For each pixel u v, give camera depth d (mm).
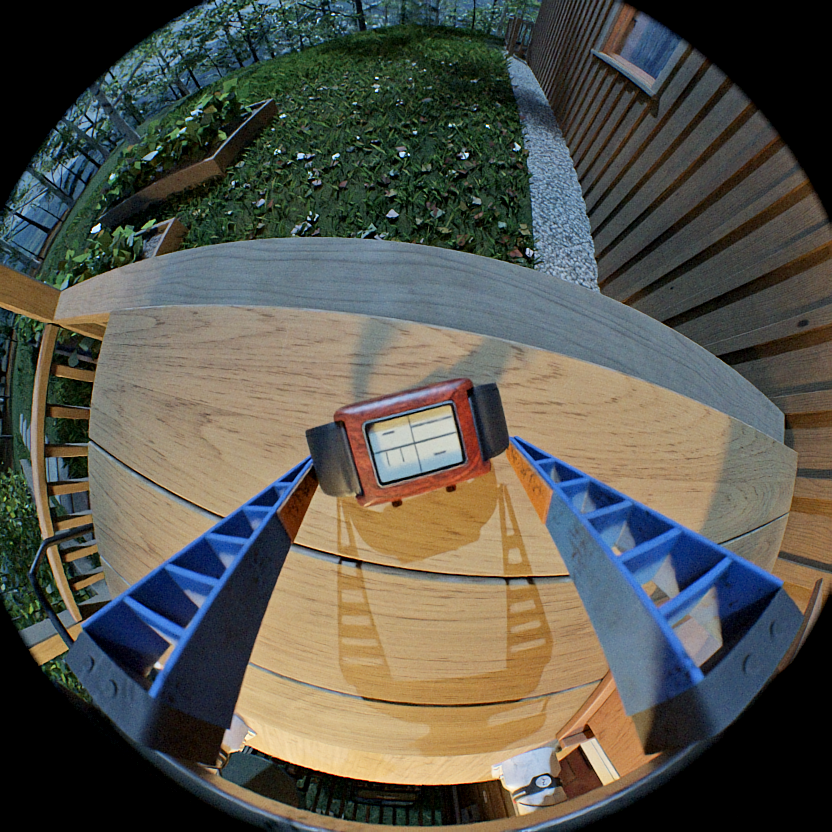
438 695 120
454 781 195
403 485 81
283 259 196
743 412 191
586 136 988
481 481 133
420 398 82
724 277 380
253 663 122
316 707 116
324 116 1235
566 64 747
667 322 690
